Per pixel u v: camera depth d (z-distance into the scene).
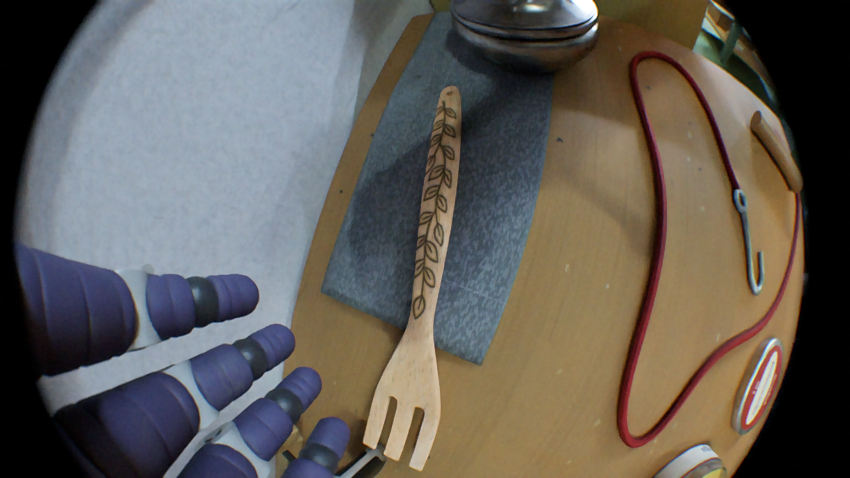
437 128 0.155
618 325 0.101
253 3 0.088
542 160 0.136
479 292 0.142
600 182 0.117
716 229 0.067
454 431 0.134
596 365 0.103
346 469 0.116
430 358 0.141
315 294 0.207
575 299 0.117
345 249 0.194
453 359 0.145
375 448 0.146
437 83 0.179
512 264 0.137
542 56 0.104
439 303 0.152
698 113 0.069
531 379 0.120
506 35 0.101
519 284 0.134
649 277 0.095
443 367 0.147
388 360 0.165
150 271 0.098
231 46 0.097
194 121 0.102
